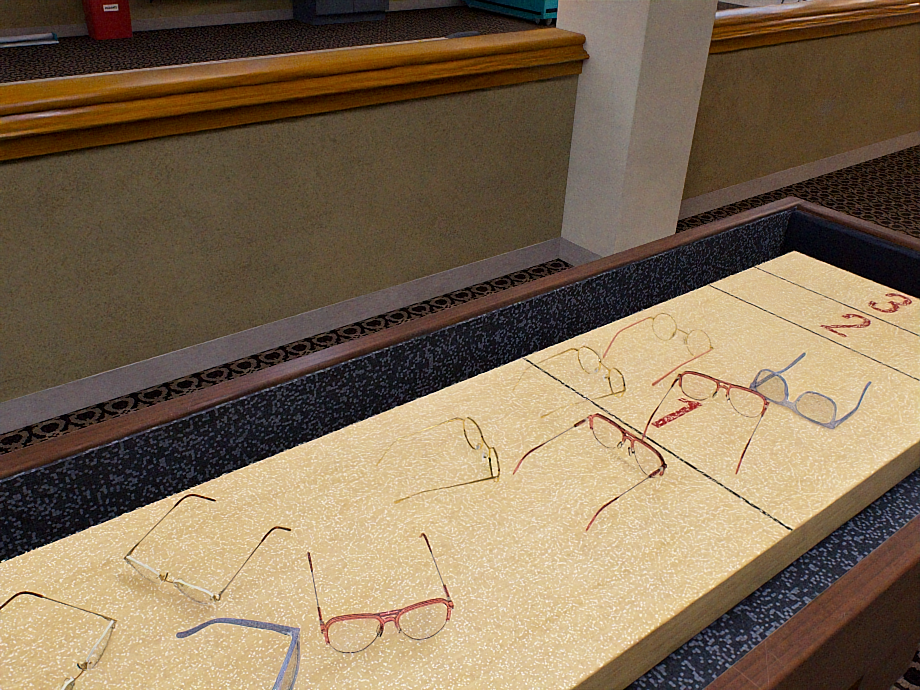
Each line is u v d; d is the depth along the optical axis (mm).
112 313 2404
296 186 2604
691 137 3276
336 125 2601
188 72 2326
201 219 2452
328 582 945
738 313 1557
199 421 1152
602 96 3097
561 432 1210
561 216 3438
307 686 826
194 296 2544
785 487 1121
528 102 3060
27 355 2301
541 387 1312
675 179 3327
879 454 1194
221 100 2309
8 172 2078
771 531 1046
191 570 952
